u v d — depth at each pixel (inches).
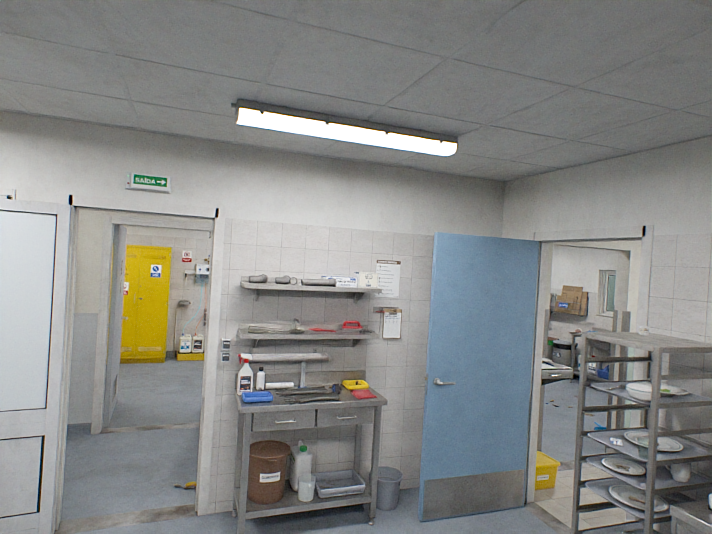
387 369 147.35
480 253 135.54
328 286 131.74
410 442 150.92
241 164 130.06
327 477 136.29
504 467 140.65
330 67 74.33
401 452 149.93
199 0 57.08
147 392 237.19
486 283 136.56
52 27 67.03
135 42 69.94
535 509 142.81
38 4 60.97
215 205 128.00
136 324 294.53
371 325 145.01
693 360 99.45
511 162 131.58
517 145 113.61
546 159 125.97
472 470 136.77
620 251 185.51
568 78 73.55
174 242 318.08
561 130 100.01
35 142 113.48
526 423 143.00
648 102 81.86
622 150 112.83
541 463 156.43
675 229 104.38
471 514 137.61
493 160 130.30
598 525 136.40
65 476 146.98
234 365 131.06
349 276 142.03
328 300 139.97
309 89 84.39
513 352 140.59
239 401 119.26
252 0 56.46
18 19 65.41
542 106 86.32
